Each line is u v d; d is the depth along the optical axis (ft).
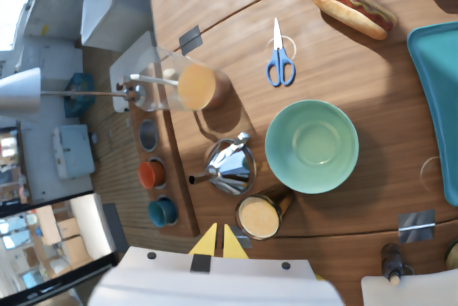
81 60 7.870
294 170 1.204
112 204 7.810
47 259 11.921
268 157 1.113
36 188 6.601
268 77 1.238
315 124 1.141
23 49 5.379
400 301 0.760
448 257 0.711
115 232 8.189
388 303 0.836
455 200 0.738
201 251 0.561
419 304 0.638
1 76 5.335
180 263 0.397
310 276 0.383
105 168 7.660
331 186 0.971
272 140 1.142
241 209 1.108
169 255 0.416
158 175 1.742
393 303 0.802
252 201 1.064
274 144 1.165
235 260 0.424
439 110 0.759
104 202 8.289
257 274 0.386
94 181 8.555
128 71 4.013
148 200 6.294
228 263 0.413
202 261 0.406
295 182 1.113
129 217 7.210
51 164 7.312
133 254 0.399
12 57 5.624
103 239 9.314
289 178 1.130
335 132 1.086
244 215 1.104
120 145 6.734
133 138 6.226
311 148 1.181
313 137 1.164
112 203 7.792
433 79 0.745
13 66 5.750
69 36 7.895
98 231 9.499
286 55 1.167
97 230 9.559
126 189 6.956
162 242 6.314
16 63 5.866
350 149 1.010
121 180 7.053
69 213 12.511
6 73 5.478
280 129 1.164
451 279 0.495
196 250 0.562
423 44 0.728
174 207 1.830
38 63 6.106
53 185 7.260
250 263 0.418
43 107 7.168
